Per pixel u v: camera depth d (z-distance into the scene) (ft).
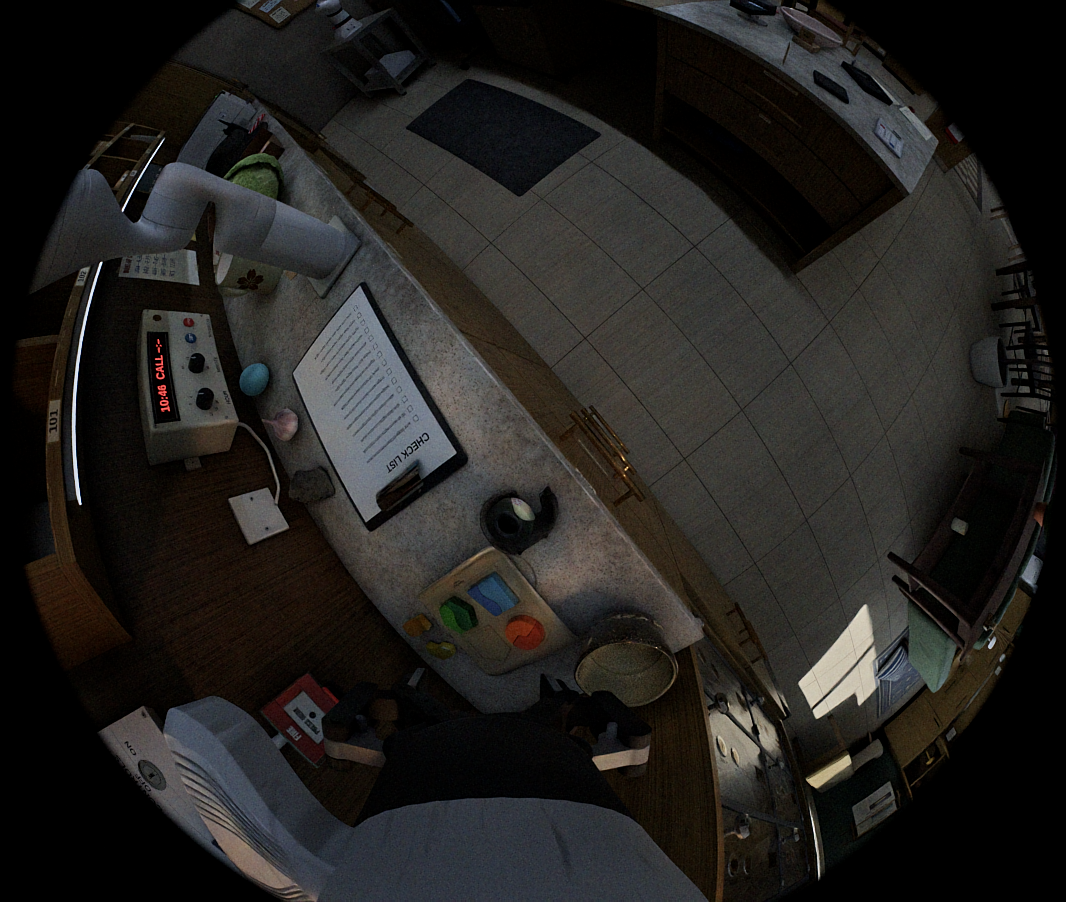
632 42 2.479
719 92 1.571
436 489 1.322
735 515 3.685
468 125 3.817
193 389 1.020
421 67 3.794
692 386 3.659
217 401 1.142
